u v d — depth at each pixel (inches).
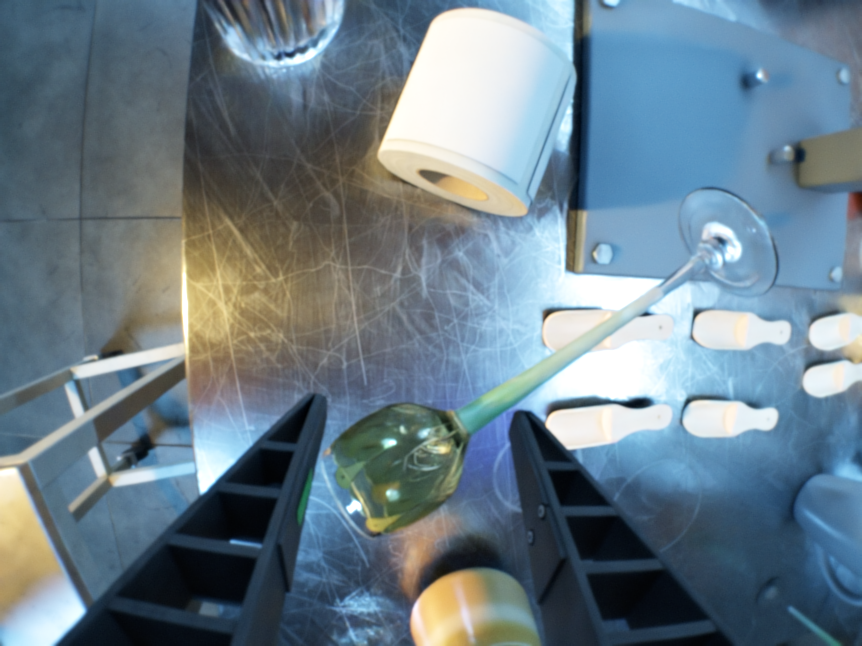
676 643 2.63
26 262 38.63
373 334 11.56
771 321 13.75
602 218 11.65
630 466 13.53
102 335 41.21
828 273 13.42
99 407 17.39
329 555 12.28
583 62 11.26
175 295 42.04
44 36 35.50
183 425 43.98
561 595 3.22
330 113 10.57
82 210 39.10
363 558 12.47
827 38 12.69
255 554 2.90
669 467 13.83
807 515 14.42
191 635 2.37
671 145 11.69
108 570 44.63
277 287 10.98
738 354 13.67
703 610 2.76
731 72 11.70
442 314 11.79
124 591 2.43
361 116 10.70
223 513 3.54
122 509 44.00
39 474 12.05
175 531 2.93
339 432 11.79
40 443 13.33
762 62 11.84
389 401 11.89
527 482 4.32
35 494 11.61
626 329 12.17
